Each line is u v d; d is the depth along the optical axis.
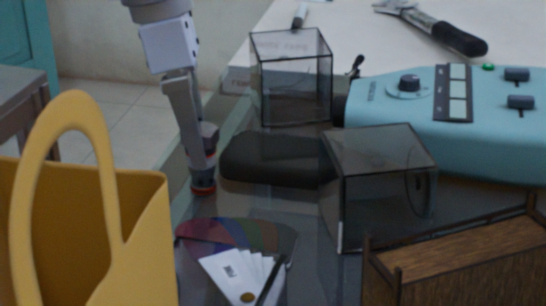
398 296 0.581
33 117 1.159
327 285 1.011
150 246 0.445
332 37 1.120
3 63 2.738
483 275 0.603
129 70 3.123
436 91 0.832
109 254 0.500
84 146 2.752
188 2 0.724
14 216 0.300
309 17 1.184
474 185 1.047
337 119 0.854
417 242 0.632
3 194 0.497
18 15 2.730
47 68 2.873
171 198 0.815
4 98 1.097
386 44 1.095
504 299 0.623
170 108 2.968
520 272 0.616
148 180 0.469
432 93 0.830
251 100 0.991
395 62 1.046
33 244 0.510
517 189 1.034
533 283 0.627
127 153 2.705
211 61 3.017
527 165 0.768
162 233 0.461
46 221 0.499
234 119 0.951
